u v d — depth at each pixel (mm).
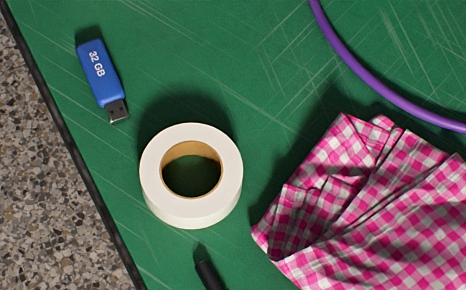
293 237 606
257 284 609
